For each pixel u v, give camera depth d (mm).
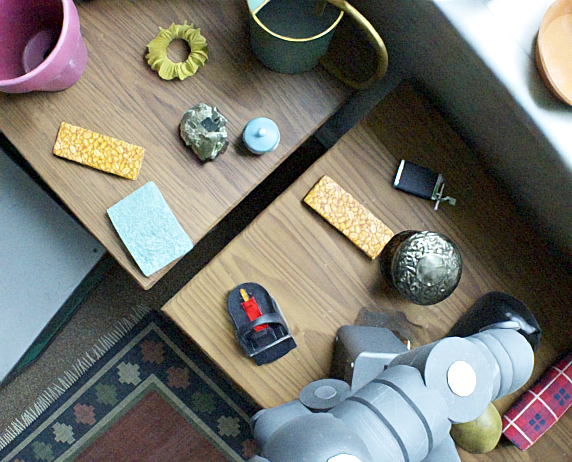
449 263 507
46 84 486
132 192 567
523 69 388
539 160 504
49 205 993
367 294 582
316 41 465
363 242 564
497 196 588
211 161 572
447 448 118
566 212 536
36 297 999
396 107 574
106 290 1306
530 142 493
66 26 432
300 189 570
